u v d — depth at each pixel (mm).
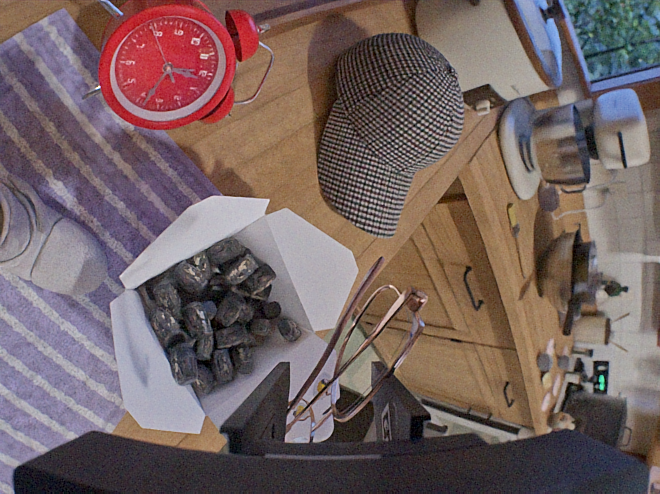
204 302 255
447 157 567
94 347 229
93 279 209
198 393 250
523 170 734
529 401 954
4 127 185
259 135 341
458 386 1296
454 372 1243
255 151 338
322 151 380
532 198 866
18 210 134
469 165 621
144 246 263
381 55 328
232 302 258
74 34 215
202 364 252
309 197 378
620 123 511
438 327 1109
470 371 1160
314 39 391
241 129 328
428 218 831
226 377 251
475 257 802
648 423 1306
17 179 145
